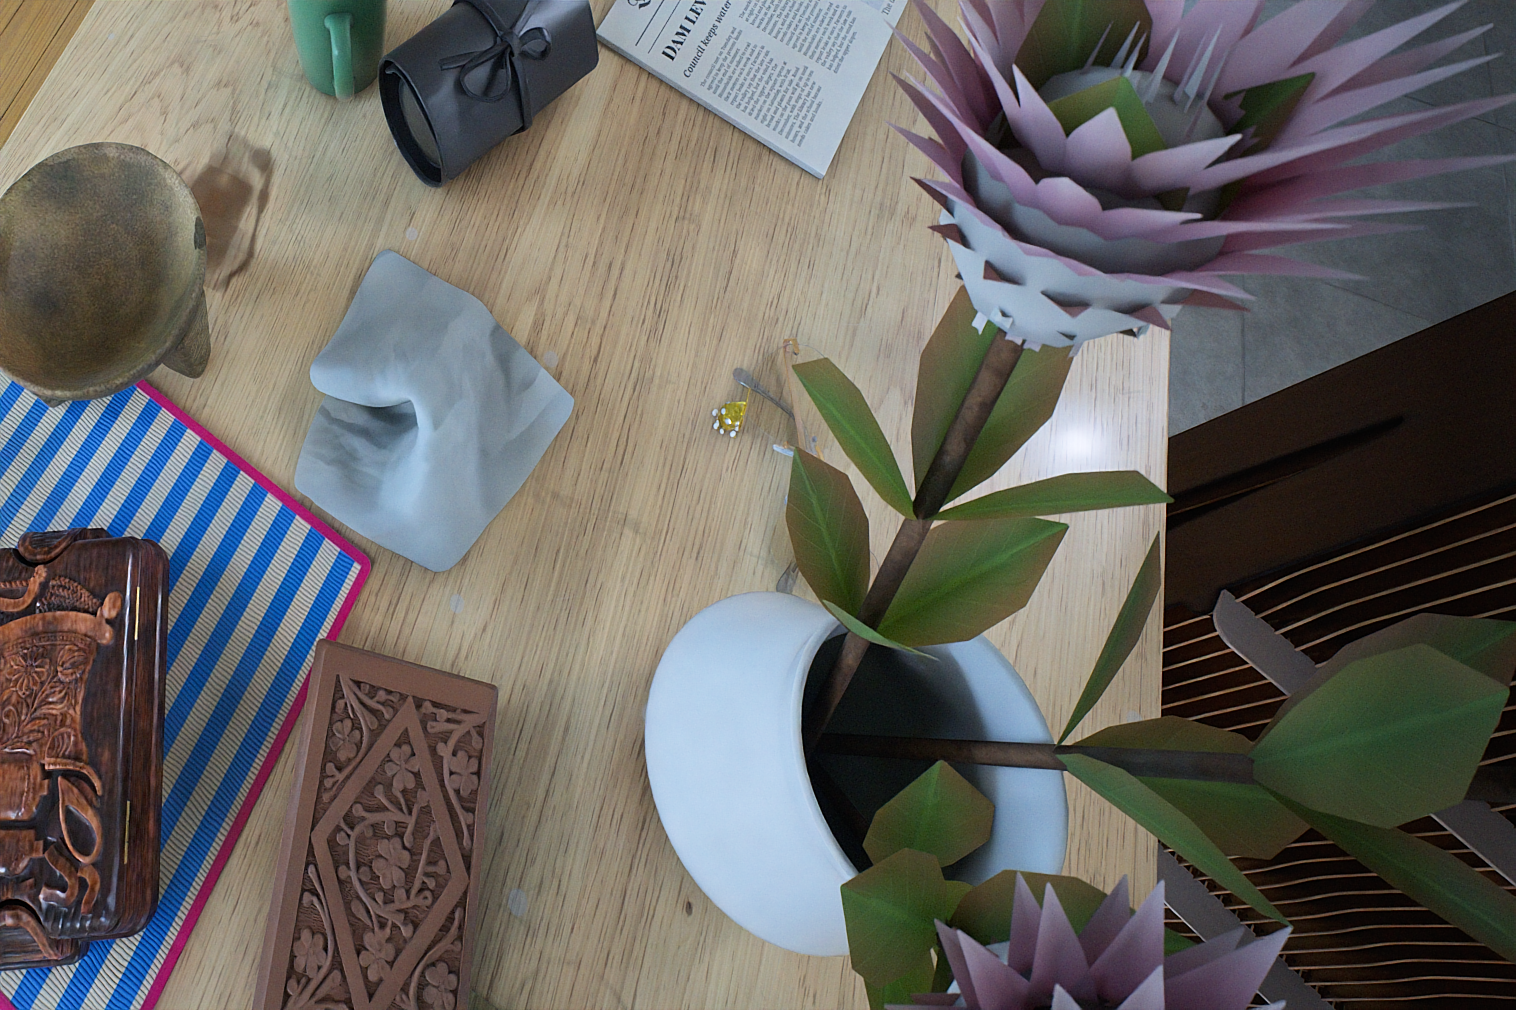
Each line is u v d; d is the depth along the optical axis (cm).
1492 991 78.6
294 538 50.4
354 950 36.6
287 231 59.0
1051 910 14.5
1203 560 81.3
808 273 56.0
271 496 51.5
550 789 45.0
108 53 65.9
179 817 45.0
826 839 27.2
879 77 61.7
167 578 49.3
